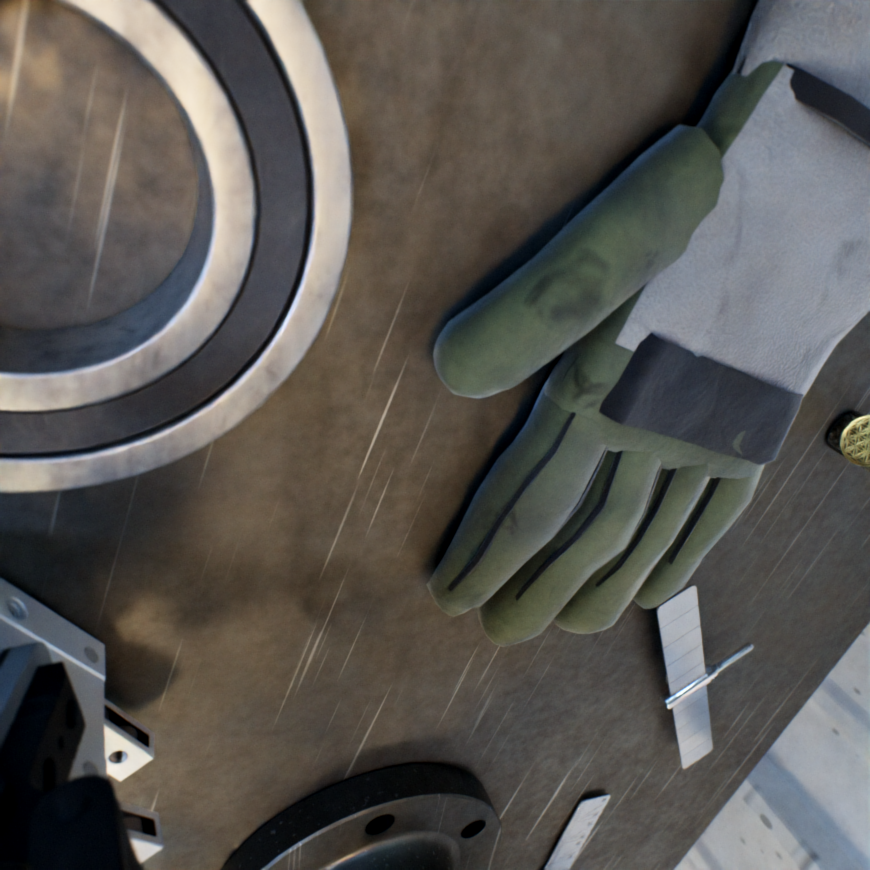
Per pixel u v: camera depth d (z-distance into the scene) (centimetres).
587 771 35.6
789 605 35.0
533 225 18.6
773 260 19.1
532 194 18.1
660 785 39.9
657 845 44.4
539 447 20.2
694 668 32.2
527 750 32.2
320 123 13.1
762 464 23.3
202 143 12.5
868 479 31.8
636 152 18.7
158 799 24.2
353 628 23.7
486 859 32.6
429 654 26.0
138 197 14.7
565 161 18.0
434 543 23.1
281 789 26.6
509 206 18.0
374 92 15.4
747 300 19.6
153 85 13.8
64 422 14.2
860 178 18.9
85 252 14.8
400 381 19.4
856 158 18.5
